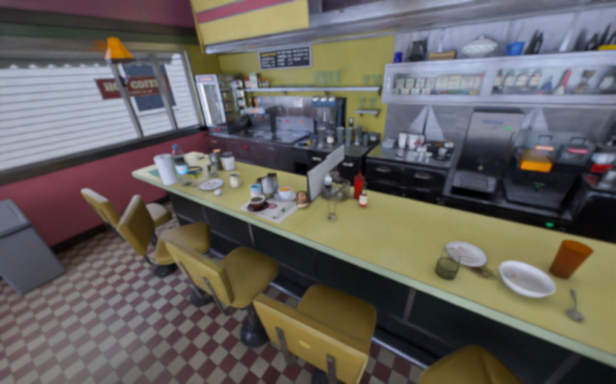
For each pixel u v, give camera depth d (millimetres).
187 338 1753
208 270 1038
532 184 1998
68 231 2748
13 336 1842
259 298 883
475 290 918
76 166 2678
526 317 812
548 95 1768
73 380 1547
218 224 2266
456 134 2470
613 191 1596
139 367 1595
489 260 1049
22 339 1816
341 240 1224
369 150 2673
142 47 2946
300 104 3351
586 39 1757
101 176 2893
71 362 1647
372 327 1102
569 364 1010
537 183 1977
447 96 2080
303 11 2352
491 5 1652
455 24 1981
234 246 2278
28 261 2170
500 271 919
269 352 1635
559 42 1833
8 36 2099
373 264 1069
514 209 1955
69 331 1853
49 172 2502
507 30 1956
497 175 2165
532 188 2010
